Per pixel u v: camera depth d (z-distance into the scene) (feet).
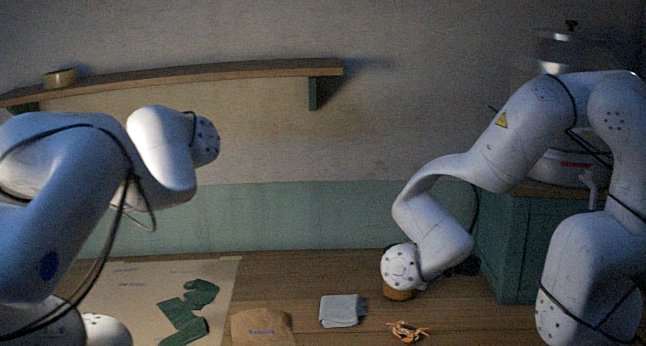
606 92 2.067
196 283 5.026
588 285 2.397
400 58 4.717
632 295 2.623
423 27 4.559
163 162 2.475
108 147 1.689
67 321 2.115
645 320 4.491
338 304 4.658
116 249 5.694
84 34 4.553
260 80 4.837
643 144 2.066
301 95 4.911
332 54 4.710
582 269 2.376
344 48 4.680
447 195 5.388
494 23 4.505
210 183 5.349
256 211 5.495
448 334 4.391
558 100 2.325
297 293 4.966
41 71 4.712
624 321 2.624
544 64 3.838
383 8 4.480
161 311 4.789
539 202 4.253
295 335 4.436
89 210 1.674
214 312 4.746
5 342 1.822
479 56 4.676
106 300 4.982
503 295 4.686
